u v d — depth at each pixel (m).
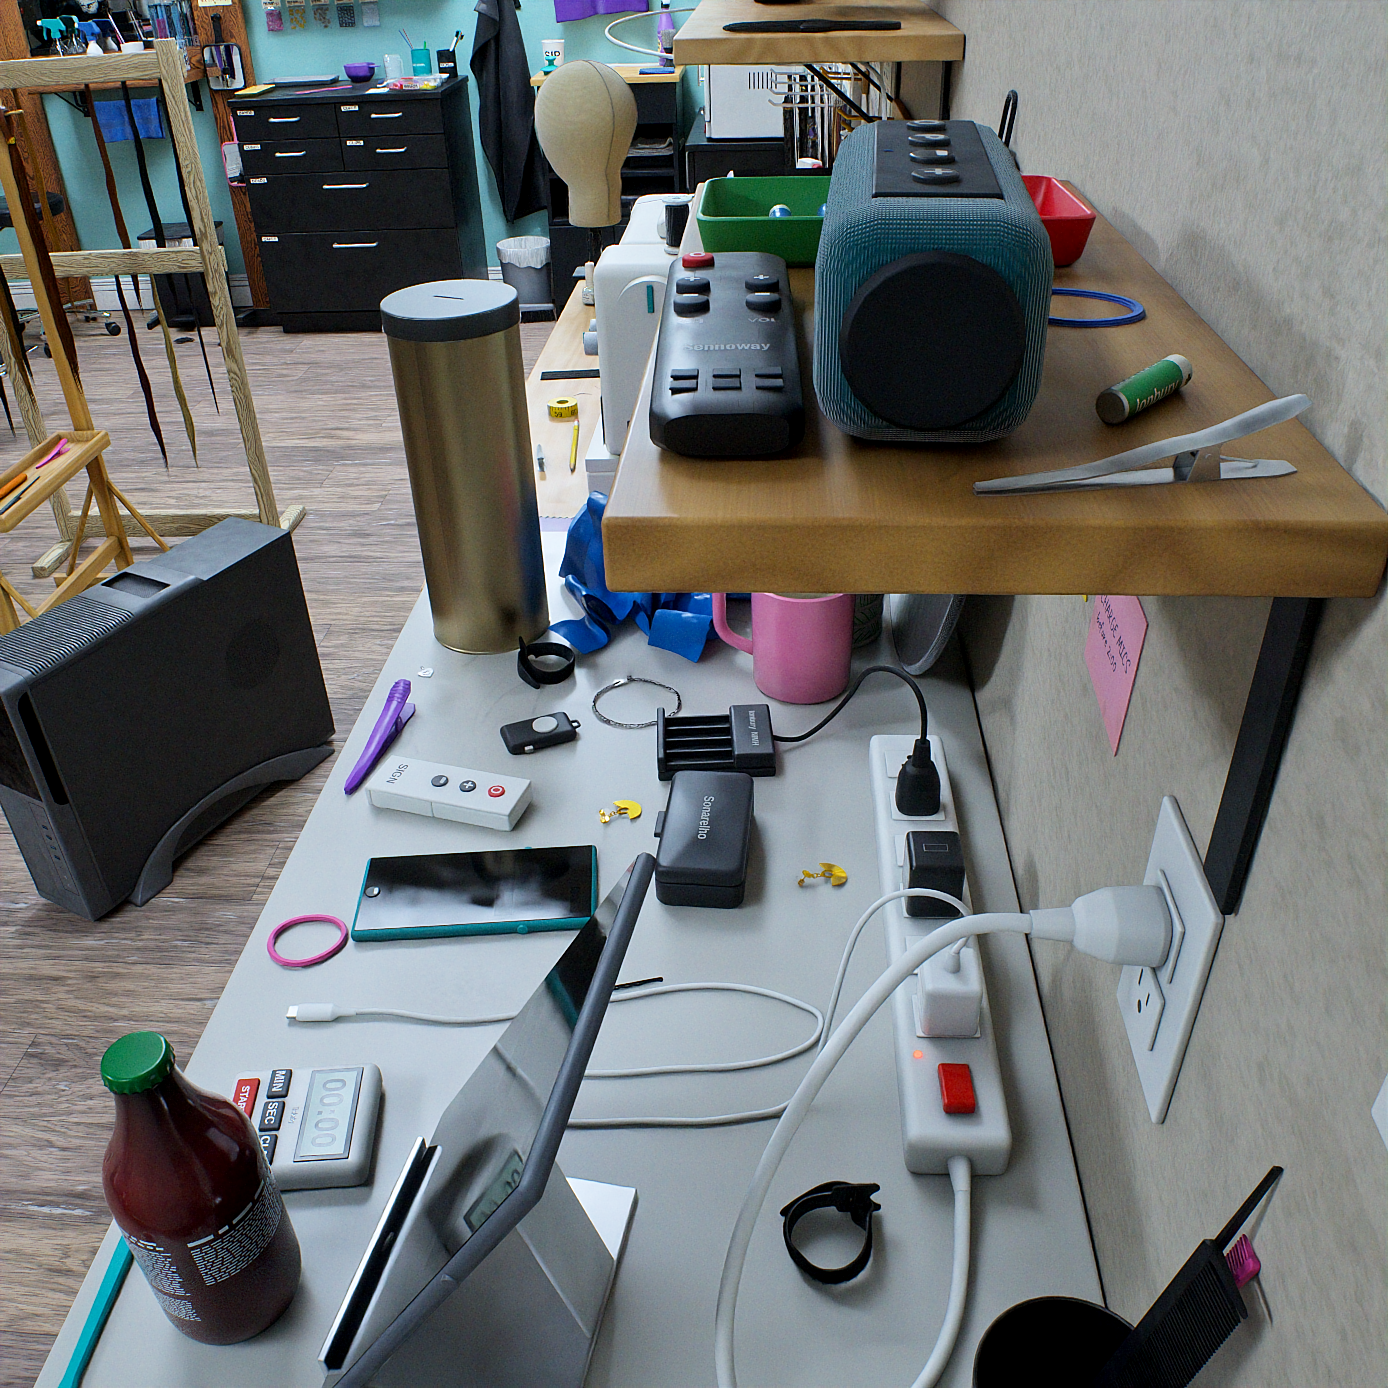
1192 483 0.321
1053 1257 0.572
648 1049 0.685
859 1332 0.545
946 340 0.312
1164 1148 0.482
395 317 0.893
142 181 2.821
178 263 2.870
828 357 0.326
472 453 0.943
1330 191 0.340
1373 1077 0.312
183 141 2.683
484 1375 0.529
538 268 4.808
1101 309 0.450
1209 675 0.441
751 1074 0.668
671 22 4.409
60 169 4.926
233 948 2.010
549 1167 0.387
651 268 1.326
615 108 2.193
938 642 0.846
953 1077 0.618
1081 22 0.626
